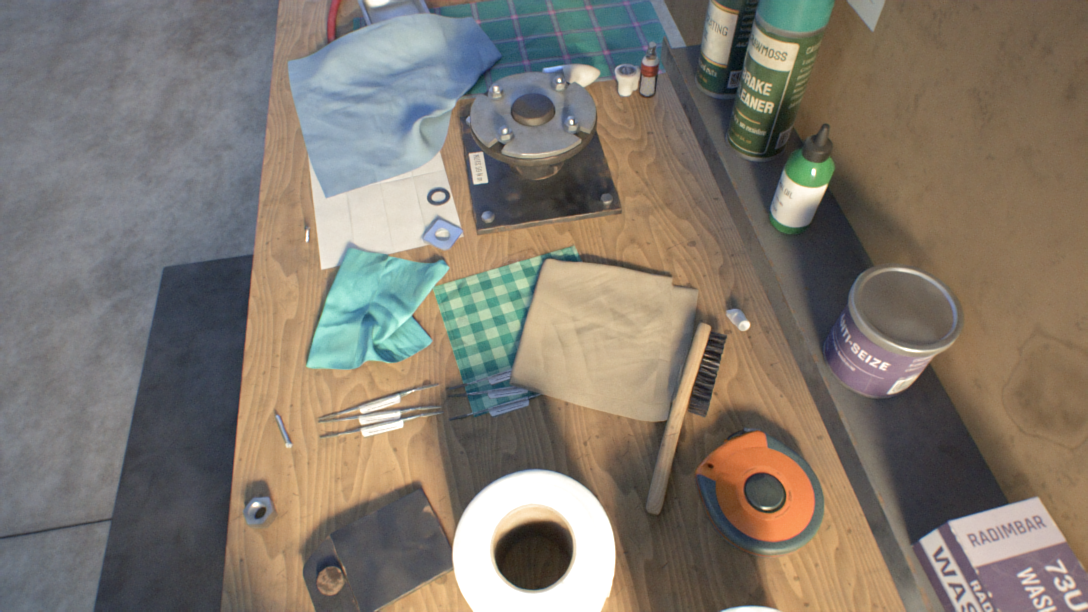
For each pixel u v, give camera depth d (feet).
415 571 2.336
